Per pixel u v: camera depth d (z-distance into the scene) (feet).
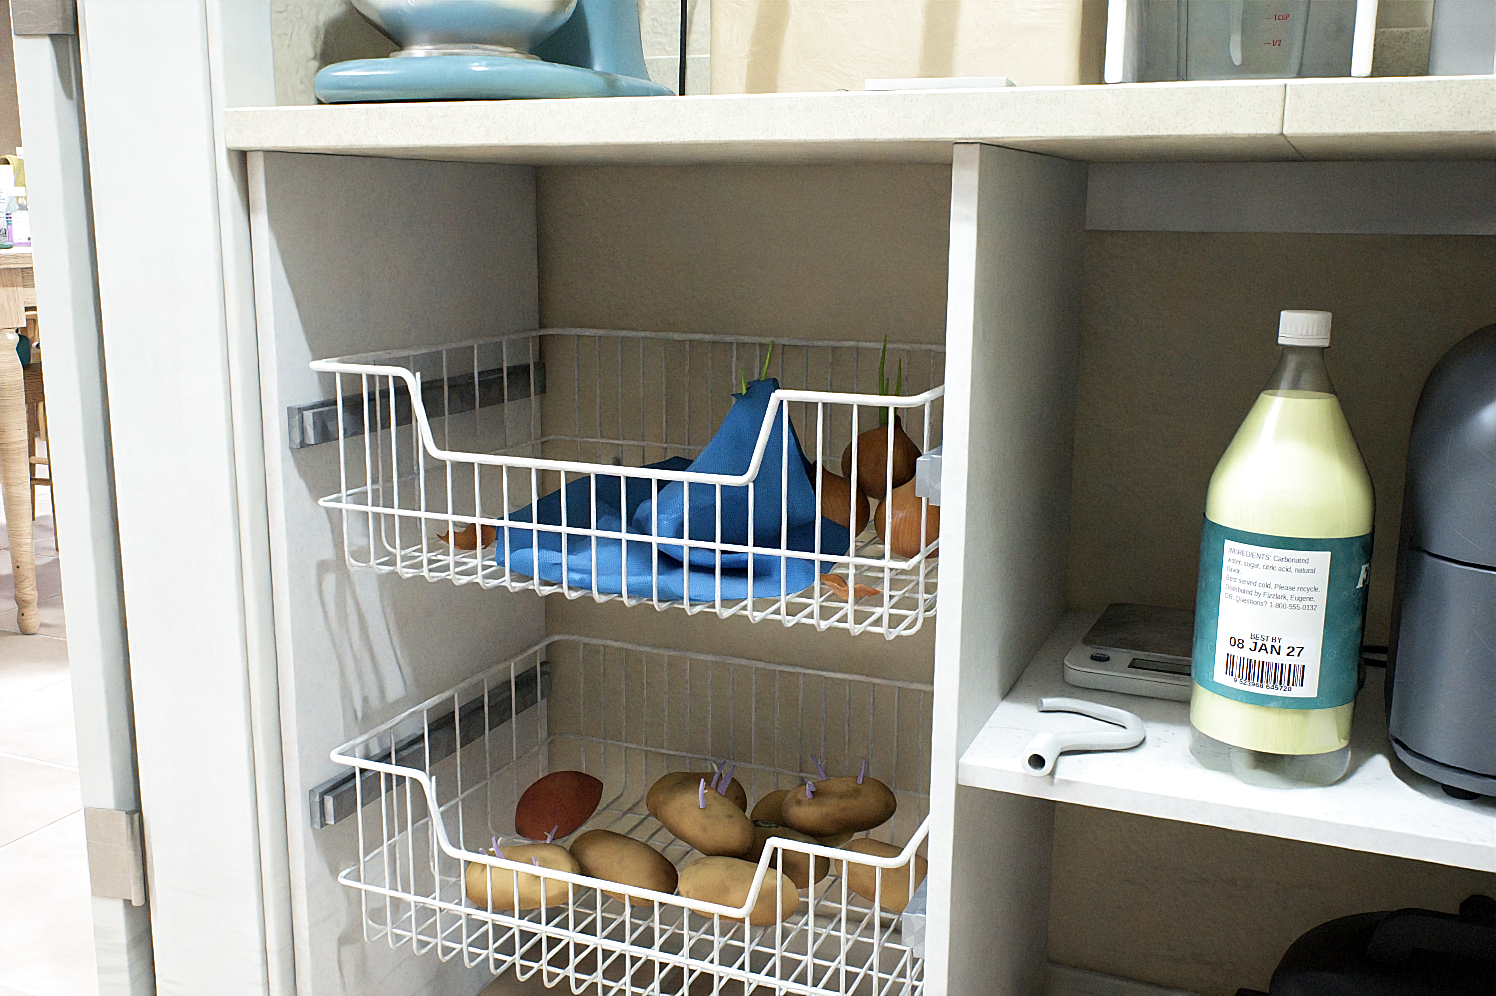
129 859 4.256
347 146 3.522
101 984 4.404
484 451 4.787
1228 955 4.522
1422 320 3.980
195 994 4.278
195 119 3.689
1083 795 3.161
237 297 3.768
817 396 3.245
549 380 5.121
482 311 4.706
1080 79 3.626
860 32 3.736
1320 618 3.006
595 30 4.151
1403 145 2.991
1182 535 4.343
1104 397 4.361
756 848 4.420
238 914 4.146
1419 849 2.902
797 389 4.752
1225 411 4.230
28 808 6.572
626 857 4.316
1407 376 4.020
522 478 5.027
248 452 3.853
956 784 3.271
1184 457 4.300
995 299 3.227
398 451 4.346
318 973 4.198
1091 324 4.337
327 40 4.070
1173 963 4.598
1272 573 3.007
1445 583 2.964
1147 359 4.291
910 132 2.965
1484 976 3.405
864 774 4.910
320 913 4.183
